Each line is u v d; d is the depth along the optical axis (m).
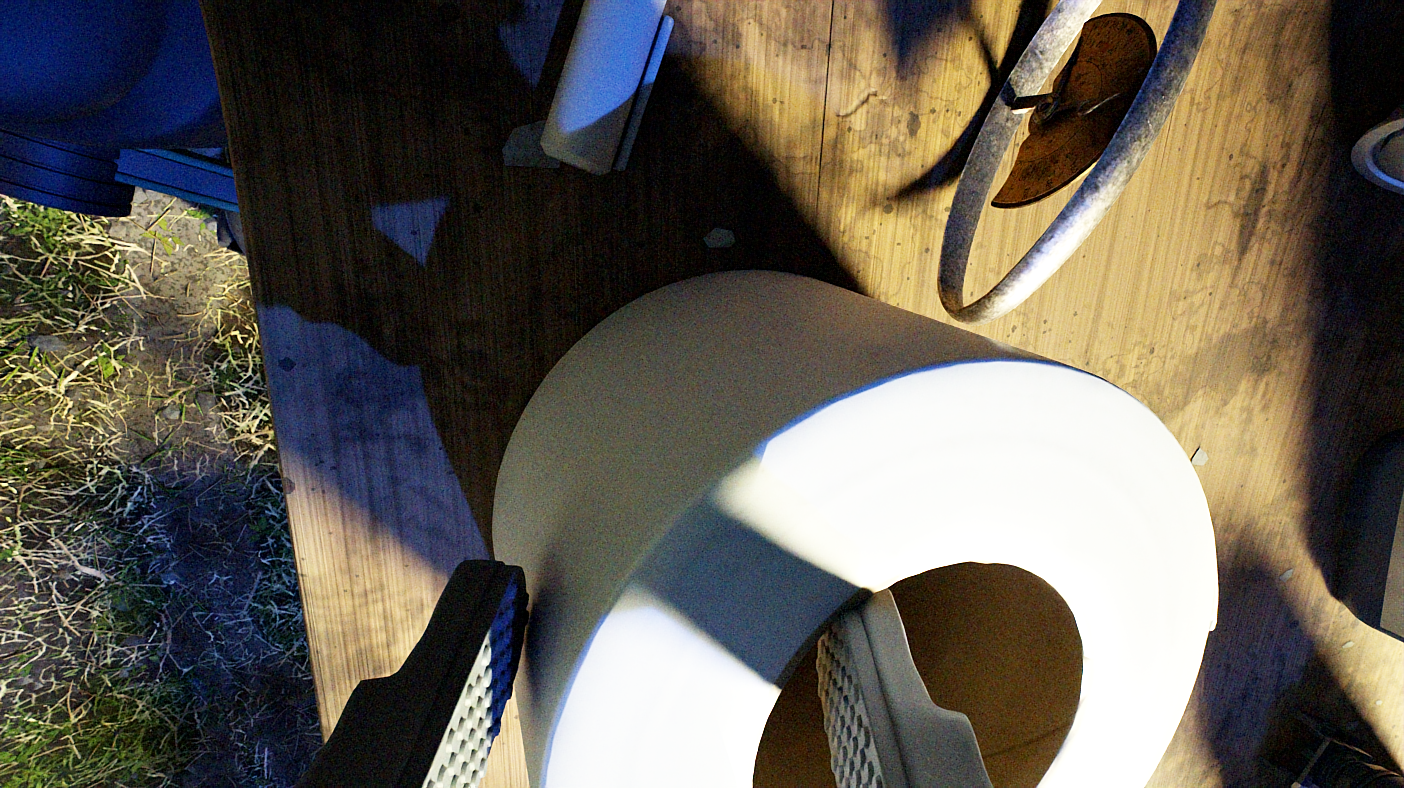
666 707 0.125
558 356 0.209
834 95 0.214
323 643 0.212
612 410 0.160
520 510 0.176
